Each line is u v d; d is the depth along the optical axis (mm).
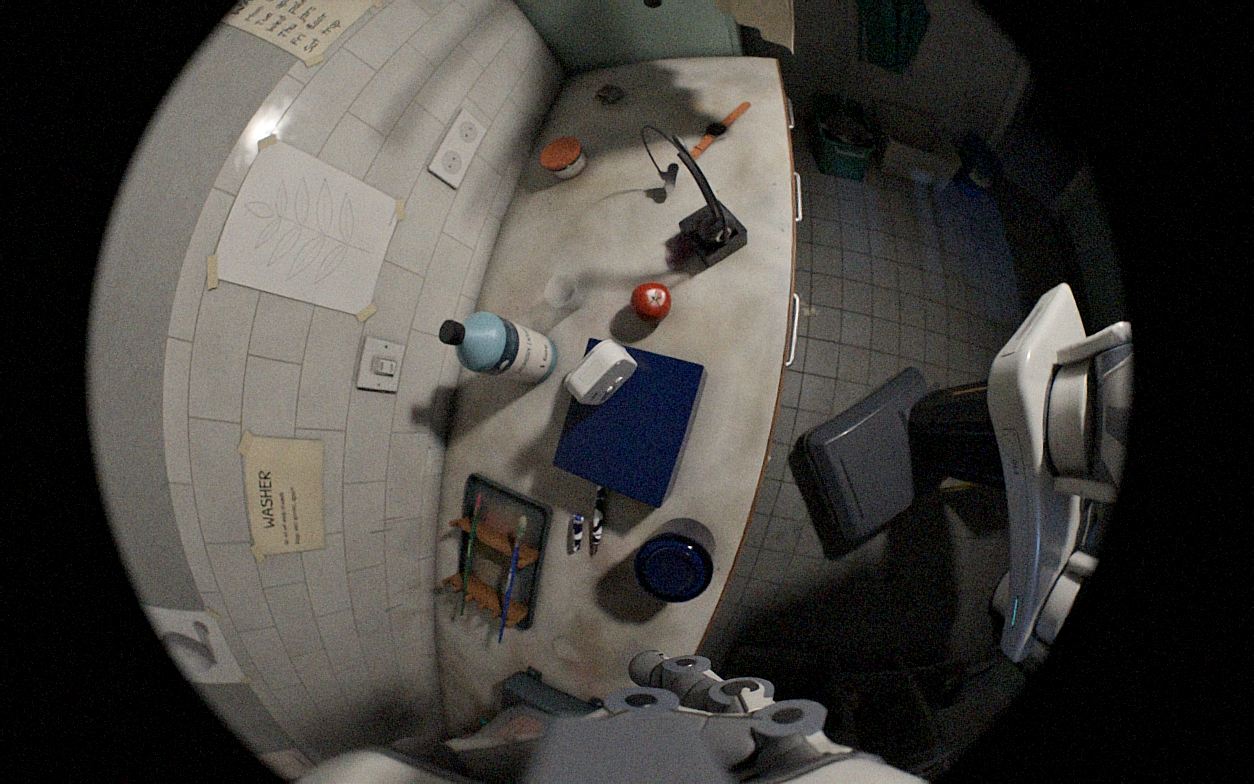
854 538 837
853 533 841
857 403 955
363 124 322
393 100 347
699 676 74
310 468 366
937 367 952
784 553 1117
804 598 1036
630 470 436
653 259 543
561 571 525
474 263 654
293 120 207
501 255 676
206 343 187
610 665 459
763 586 1118
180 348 143
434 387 617
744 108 509
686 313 510
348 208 361
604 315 562
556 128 692
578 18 500
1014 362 166
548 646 510
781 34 281
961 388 560
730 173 511
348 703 297
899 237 1067
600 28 533
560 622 509
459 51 405
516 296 641
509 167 666
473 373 656
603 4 446
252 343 263
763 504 1190
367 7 174
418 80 368
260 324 272
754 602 1117
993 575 557
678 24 481
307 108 217
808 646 962
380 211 418
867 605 900
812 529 1091
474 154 562
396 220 452
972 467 452
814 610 1002
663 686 81
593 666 470
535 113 679
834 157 1088
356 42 214
